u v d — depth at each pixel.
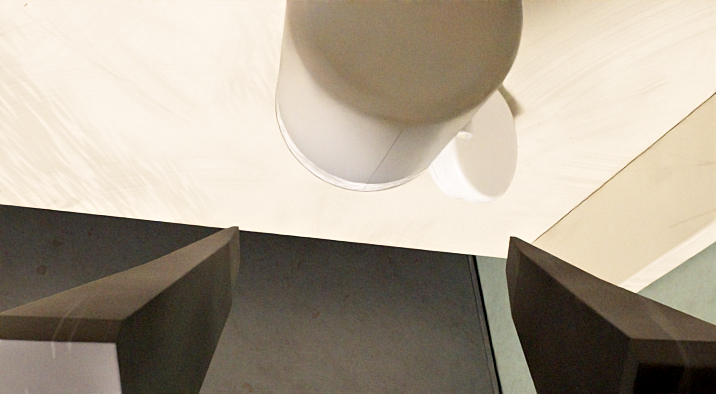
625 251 0.413
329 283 0.500
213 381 0.443
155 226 0.472
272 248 0.496
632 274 0.407
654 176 0.402
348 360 0.481
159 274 0.179
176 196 0.398
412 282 0.524
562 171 0.419
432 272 0.534
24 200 0.386
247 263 0.484
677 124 0.394
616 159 0.415
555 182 0.427
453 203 0.433
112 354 0.147
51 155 0.360
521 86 0.358
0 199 0.383
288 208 0.418
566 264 0.199
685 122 0.390
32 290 0.428
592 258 0.433
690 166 0.384
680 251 0.387
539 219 0.458
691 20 0.335
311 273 0.498
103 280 0.173
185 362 0.186
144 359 0.162
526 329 0.207
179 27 0.306
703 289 0.391
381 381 0.483
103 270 0.448
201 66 0.324
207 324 0.199
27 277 0.430
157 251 0.466
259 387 0.451
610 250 0.422
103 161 0.368
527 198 0.437
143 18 0.300
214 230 0.486
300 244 0.505
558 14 0.323
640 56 0.350
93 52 0.311
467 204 0.435
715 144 0.373
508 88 0.358
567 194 0.439
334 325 0.488
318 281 0.498
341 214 0.429
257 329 0.467
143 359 0.162
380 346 0.493
